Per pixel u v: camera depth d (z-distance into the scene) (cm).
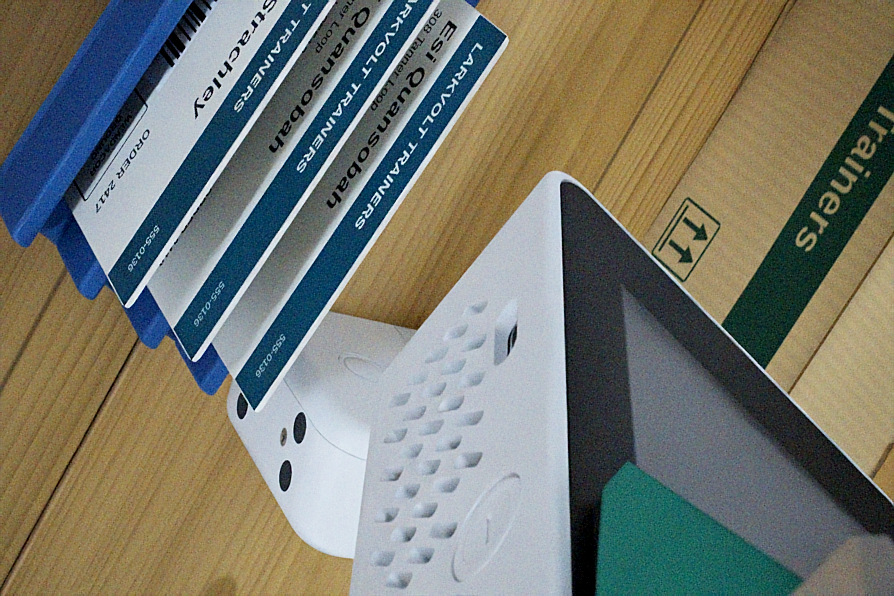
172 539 48.7
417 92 41.1
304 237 41.7
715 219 51.1
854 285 46.3
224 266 39.4
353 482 41.6
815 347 46.4
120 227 39.0
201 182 37.3
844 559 9.4
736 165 51.3
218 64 39.2
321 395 42.4
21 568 46.6
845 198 47.7
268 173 39.9
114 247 38.8
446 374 18.8
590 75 49.8
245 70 38.2
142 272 37.4
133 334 45.6
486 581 14.8
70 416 45.6
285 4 38.2
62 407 45.4
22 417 44.9
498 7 47.4
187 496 48.4
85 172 41.5
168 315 40.2
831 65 50.1
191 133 38.6
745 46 52.3
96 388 45.7
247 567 50.3
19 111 41.8
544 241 18.2
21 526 46.1
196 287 39.9
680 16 50.6
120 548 47.9
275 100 41.1
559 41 48.8
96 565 47.8
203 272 39.9
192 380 47.1
